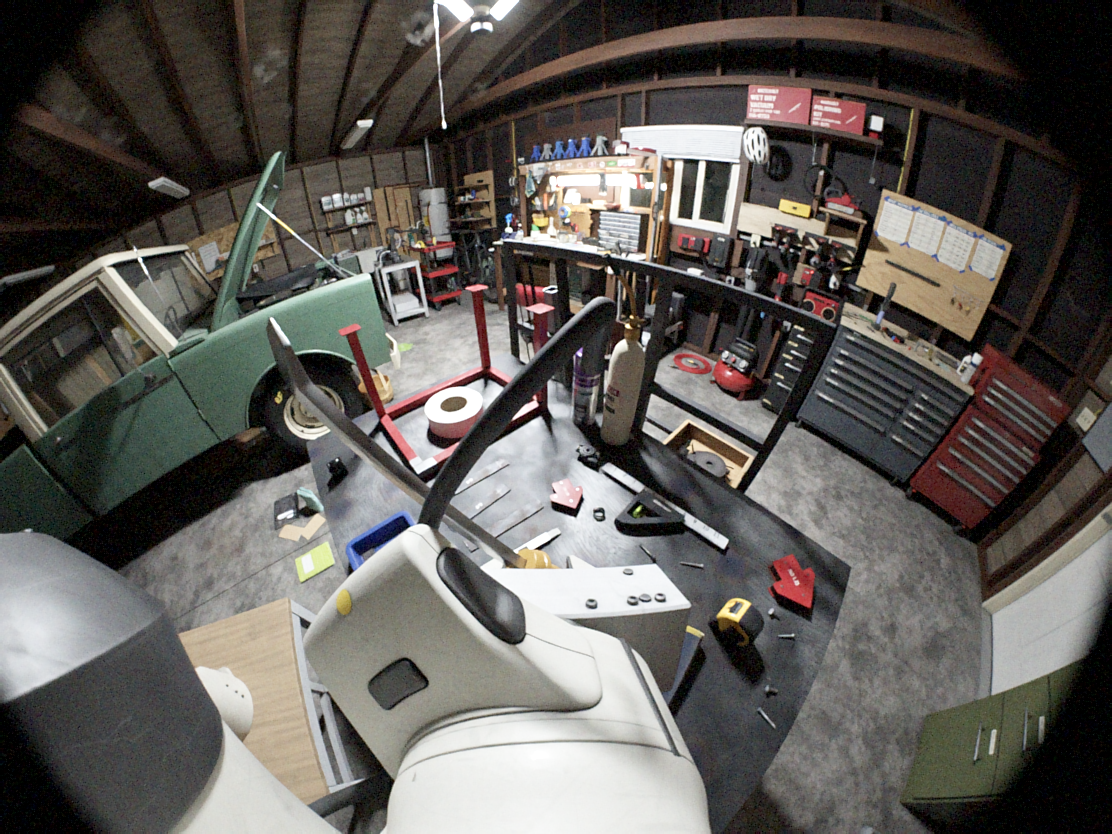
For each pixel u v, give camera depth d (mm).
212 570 1250
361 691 64
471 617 66
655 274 580
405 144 4070
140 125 935
